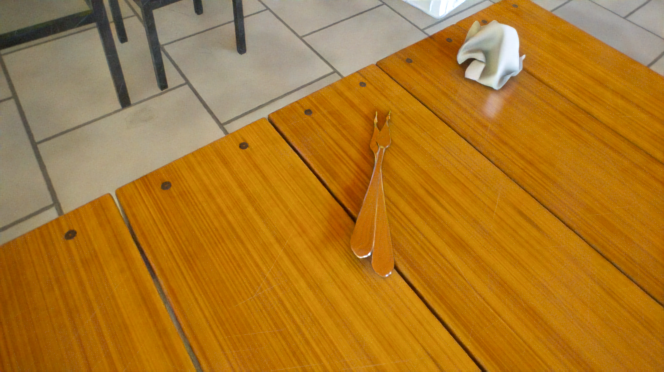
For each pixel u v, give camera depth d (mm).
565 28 548
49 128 1408
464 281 303
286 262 301
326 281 294
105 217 311
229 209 326
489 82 447
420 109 420
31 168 1298
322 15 2010
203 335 264
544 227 340
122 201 322
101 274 283
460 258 315
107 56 1379
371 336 273
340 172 359
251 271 294
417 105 424
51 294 272
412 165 371
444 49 493
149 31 1440
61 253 291
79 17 1278
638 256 331
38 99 1490
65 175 1292
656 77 493
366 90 432
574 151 401
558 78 475
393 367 262
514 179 373
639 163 398
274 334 268
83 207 315
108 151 1367
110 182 1290
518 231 336
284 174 352
